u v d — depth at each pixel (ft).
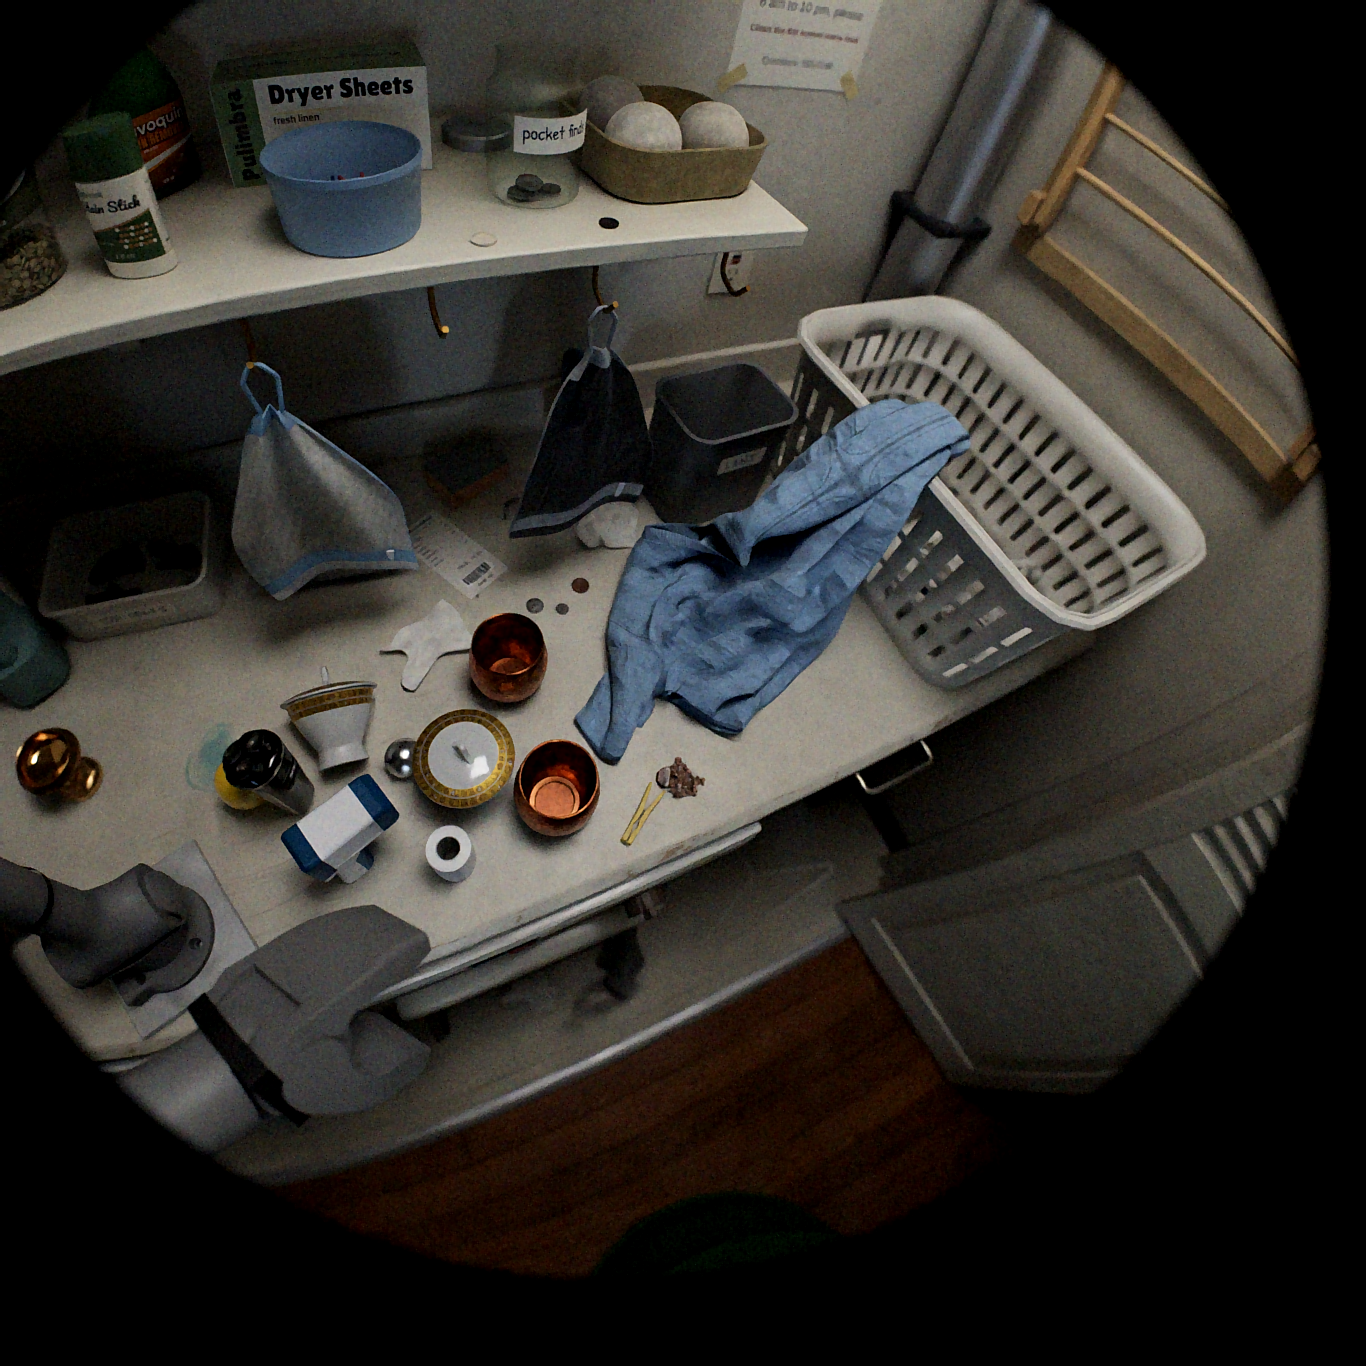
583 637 2.660
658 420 2.776
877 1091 4.119
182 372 2.310
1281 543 2.095
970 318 3.054
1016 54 2.178
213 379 2.395
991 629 2.258
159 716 2.233
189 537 2.681
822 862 5.063
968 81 2.429
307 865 1.601
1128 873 2.429
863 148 2.716
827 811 5.315
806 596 2.477
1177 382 2.311
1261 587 2.217
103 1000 1.672
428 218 1.548
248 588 2.498
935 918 3.774
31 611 2.138
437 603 2.612
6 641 1.964
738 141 1.695
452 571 2.764
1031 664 2.869
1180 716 2.686
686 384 2.841
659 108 1.601
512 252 1.493
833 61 2.300
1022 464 3.195
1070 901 2.743
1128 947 2.482
